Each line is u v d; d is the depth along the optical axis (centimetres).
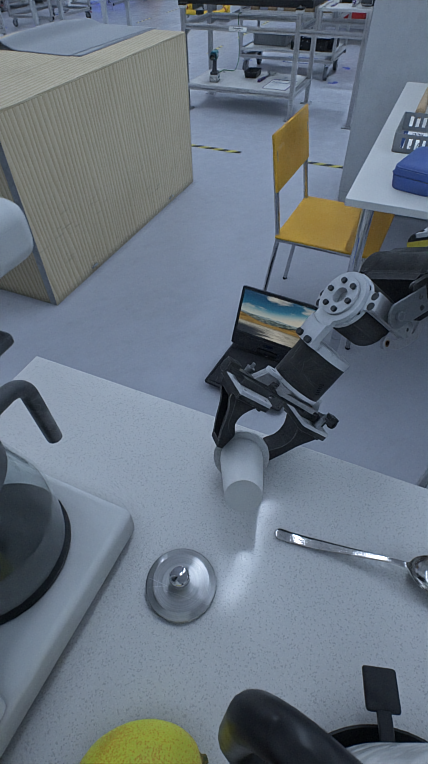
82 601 38.4
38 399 38.4
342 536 45.2
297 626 39.7
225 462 44.9
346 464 50.9
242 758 26.9
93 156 214.2
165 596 40.9
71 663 38.1
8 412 57.3
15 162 174.1
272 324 181.7
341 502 47.7
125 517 42.5
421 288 40.6
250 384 42.9
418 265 42.7
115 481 50.1
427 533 45.2
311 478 49.8
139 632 39.6
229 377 43.7
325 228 177.7
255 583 42.2
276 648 38.5
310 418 48.4
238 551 44.4
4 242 19.5
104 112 212.2
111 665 37.9
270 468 50.8
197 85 413.2
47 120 182.4
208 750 34.0
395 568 42.9
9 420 56.4
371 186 141.0
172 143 277.0
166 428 55.0
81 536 41.1
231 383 43.1
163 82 249.3
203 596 40.9
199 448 52.9
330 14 447.0
